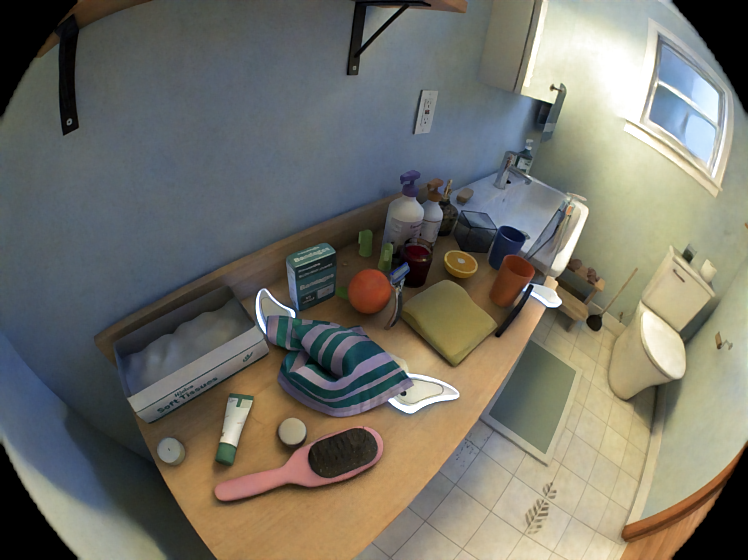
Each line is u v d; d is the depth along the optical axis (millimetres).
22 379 183
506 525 858
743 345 562
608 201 1456
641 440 1098
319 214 598
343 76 434
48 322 247
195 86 280
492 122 951
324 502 300
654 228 1281
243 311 465
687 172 959
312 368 410
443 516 896
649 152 1121
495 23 580
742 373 484
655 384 1066
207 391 382
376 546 795
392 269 639
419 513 903
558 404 1288
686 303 1115
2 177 104
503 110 964
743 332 599
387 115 569
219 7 227
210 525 245
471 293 614
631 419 1210
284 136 430
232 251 482
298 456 326
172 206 353
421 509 916
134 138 258
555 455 1089
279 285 562
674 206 1122
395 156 671
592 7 864
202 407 362
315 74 396
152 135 275
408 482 331
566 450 1105
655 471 848
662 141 1000
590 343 1635
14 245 163
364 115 525
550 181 1691
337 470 316
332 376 423
